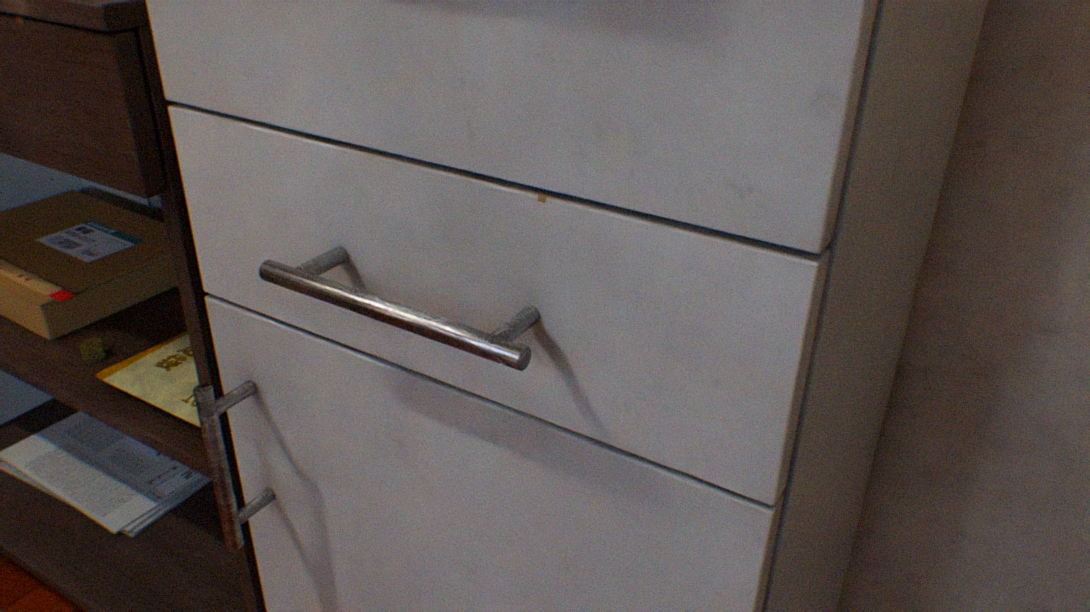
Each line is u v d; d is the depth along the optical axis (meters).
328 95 0.449
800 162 0.332
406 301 0.482
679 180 0.363
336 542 0.626
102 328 0.970
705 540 0.437
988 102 0.625
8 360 0.910
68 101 0.593
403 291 0.480
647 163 0.367
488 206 0.423
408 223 0.456
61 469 1.177
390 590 0.614
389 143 0.440
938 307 0.704
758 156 0.340
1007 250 0.659
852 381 0.511
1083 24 0.576
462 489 0.524
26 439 1.233
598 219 0.392
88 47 0.556
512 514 0.509
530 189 0.412
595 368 0.429
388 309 0.428
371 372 0.524
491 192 0.418
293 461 0.612
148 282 1.026
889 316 0.585
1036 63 0.599
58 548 1.065
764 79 0.327
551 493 0.483
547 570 0.513
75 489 1.142
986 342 0.695
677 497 0.435
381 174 0.452
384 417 0.536
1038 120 0.613
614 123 0.368
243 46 0.468
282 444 0.610
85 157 0.610
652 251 0.384
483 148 0.410
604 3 0.348
